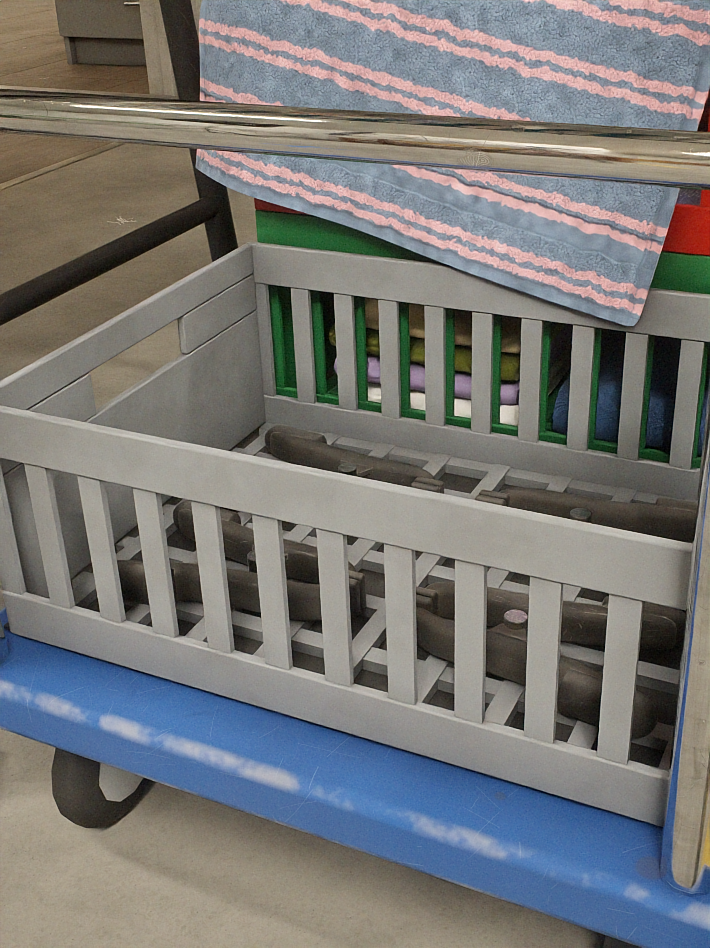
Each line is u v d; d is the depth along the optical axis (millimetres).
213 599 612
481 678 556
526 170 391
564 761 553
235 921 709
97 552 636
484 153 393
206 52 830
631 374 772
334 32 764
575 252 751
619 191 725
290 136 422
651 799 540
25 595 681
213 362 839
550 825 553
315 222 845
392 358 848
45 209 2128
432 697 634
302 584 680
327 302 982
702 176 366
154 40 2639
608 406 850
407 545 538
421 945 689
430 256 797
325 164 806
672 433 778
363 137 410
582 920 538
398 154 408
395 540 540
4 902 729
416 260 822
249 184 830
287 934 699
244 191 834
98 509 621
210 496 579
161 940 699
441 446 862
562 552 503
